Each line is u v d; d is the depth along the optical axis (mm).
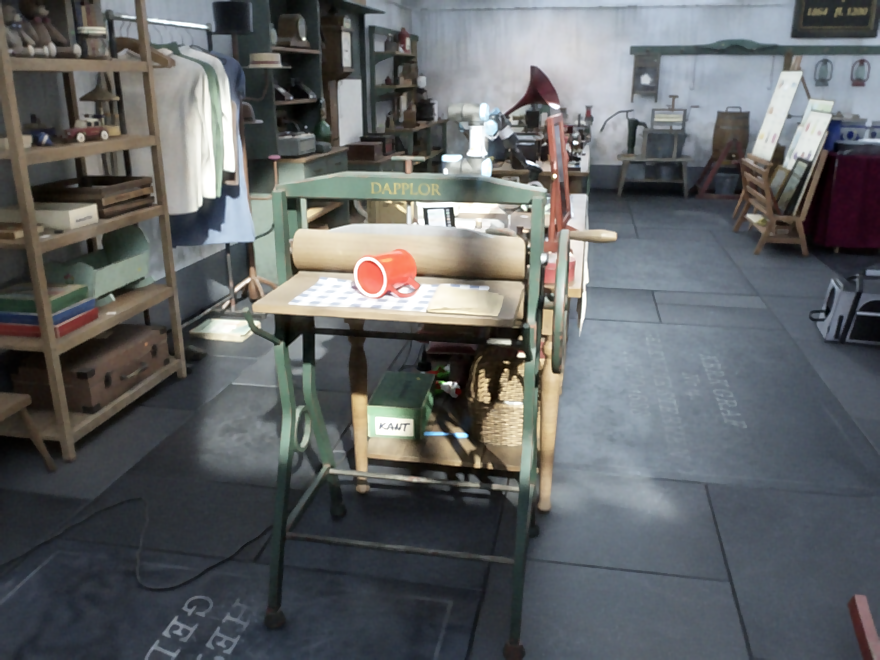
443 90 9325
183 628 1892
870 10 8178
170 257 3288
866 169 5646
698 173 9061
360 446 2440
